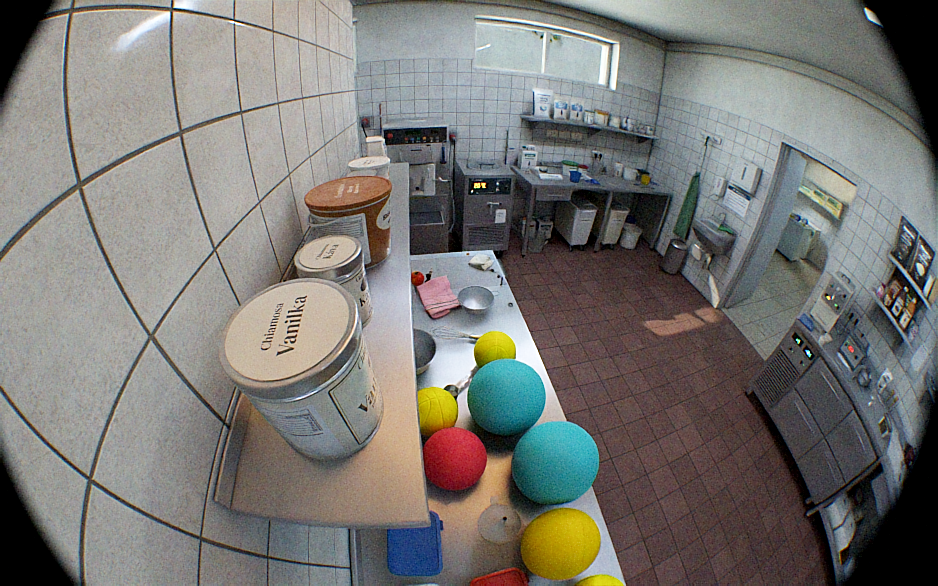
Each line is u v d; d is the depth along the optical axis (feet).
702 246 8.504
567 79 9.725
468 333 4.075
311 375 0.679
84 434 0.215
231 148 1.024
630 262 11.066
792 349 4.060
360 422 0.928
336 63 2.657
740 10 2.753
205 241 0.886
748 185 6.366
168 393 0.589
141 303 0.534
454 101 9.412
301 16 1.486
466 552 1.876
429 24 7.629
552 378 6.769
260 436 0.959
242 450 0.888
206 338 0.853
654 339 7.662
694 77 7.554
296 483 0.832
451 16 7.537
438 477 2.129
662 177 10.925
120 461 0.304
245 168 1.171
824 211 10.690
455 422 2.739
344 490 0.844
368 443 1.010
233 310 1.070
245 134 1.131
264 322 0.815
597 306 8.899
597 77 17.133
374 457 0.965
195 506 0.518
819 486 1.939
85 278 0.317
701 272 9.368
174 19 0.412
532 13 7.648
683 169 9.587
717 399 5.704
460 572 1.717
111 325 0.402
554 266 10.664
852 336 2.423
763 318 8.078
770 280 10.324
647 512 3.873
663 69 8.983
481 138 10.369
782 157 5.117
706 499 3.701
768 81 4.434
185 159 0.723
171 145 0.627
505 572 1.570
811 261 12.661
